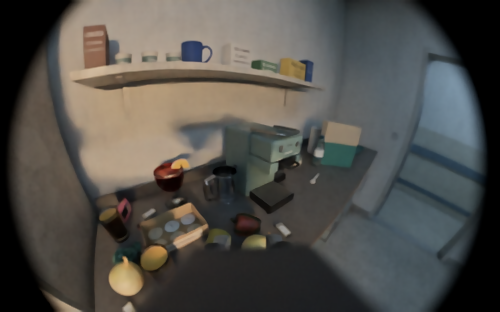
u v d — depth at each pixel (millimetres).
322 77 1198
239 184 645
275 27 698
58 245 184
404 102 993
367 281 891
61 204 250
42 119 204
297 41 844
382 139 1290
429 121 1447
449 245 746
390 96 1090
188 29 466
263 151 468
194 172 730
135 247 348
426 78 800
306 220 523
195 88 610
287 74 735
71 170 350
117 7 264
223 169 637
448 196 1322
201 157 775
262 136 470
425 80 816
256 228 433
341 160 933
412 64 794
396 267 924
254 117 893
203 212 549
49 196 206
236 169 602
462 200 1096
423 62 698
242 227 426
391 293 723
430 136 1489
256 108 875
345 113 1560
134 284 231
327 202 615
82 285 198
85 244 303
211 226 490
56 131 277
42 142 205
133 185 589
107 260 303
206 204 591
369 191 1535
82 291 186
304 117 1239
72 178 347
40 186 179
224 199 589
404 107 1008
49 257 140
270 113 964
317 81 1169
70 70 268
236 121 824
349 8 993
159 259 266
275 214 554
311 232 471
